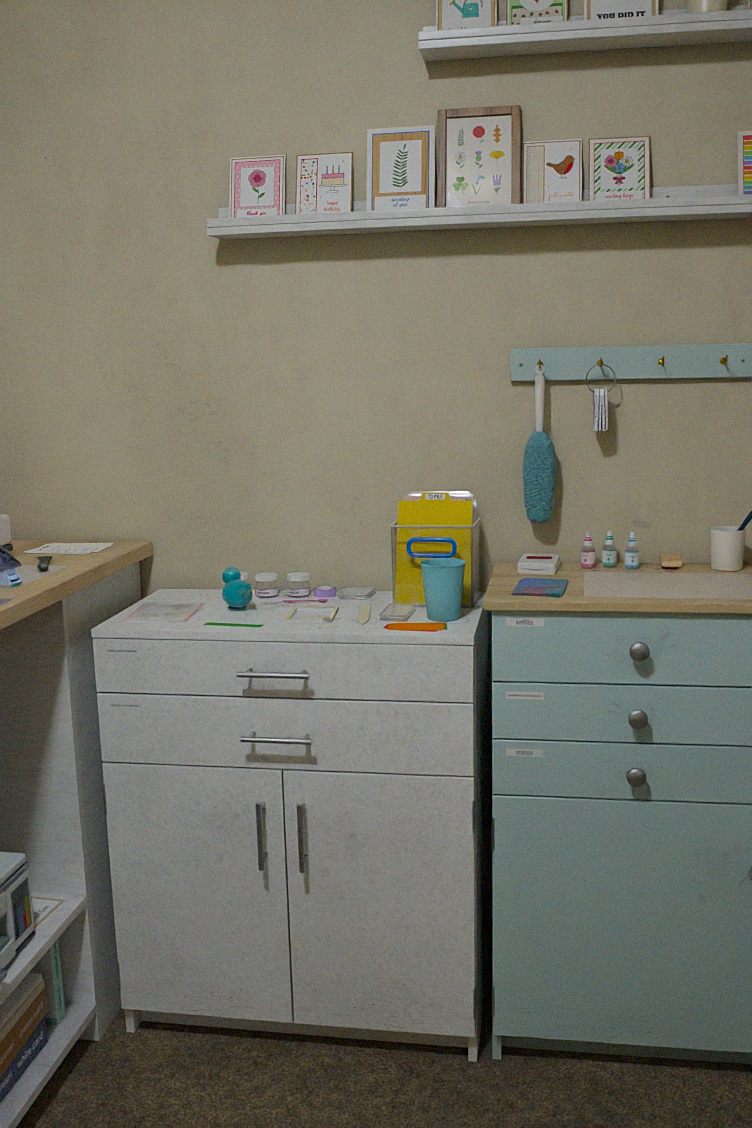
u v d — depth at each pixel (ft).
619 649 5.842
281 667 6.141
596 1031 6.278
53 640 6.285
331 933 6.399
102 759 6.438
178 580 7.408
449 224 6.414
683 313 6.548
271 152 6.777
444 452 6.946
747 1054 6.352
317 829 6.289
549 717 5.976
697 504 6.743
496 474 6.916
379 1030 6.681
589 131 6.445
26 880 5.987
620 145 6.411
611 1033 6.265
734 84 6.265
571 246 6.585
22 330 7.264
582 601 5.797
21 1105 5.774
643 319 6.594
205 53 6.730
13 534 7.550
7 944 5.740
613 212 6.237
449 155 6.530
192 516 7.307
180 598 7.060
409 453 6.984
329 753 6.189
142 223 6.995
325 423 7.039
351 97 6.635
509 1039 6.589
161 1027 6.880
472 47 6.239
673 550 6.820
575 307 6.647
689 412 6.649
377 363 6.912
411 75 6.554
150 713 6.329
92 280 7.120
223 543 7.305
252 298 6.967
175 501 7.307
